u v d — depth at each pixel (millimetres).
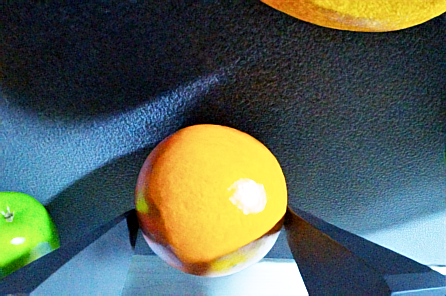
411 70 97
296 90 111
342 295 89
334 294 94
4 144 106
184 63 93
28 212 134
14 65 71
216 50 90
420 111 119
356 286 80
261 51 92
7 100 84
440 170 163
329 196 191
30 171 131
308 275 113
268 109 121
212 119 124
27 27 59
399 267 72
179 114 118
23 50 67
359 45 89
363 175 170
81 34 70
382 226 235
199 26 79
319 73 103
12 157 117
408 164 159
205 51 90
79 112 104
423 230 245
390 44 86
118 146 131
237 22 79
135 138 128
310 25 81
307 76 104
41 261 67
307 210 207
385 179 174
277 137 139
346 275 84
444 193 188
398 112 121
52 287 60
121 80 95
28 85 82
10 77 75
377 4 50
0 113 89
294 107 120
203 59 93
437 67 93
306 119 128
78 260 73
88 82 91
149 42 82
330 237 91
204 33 82
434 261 325
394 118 125
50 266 64
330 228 99
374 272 70
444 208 208
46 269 62
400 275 68
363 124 130
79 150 127
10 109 89
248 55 93
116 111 110
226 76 102
